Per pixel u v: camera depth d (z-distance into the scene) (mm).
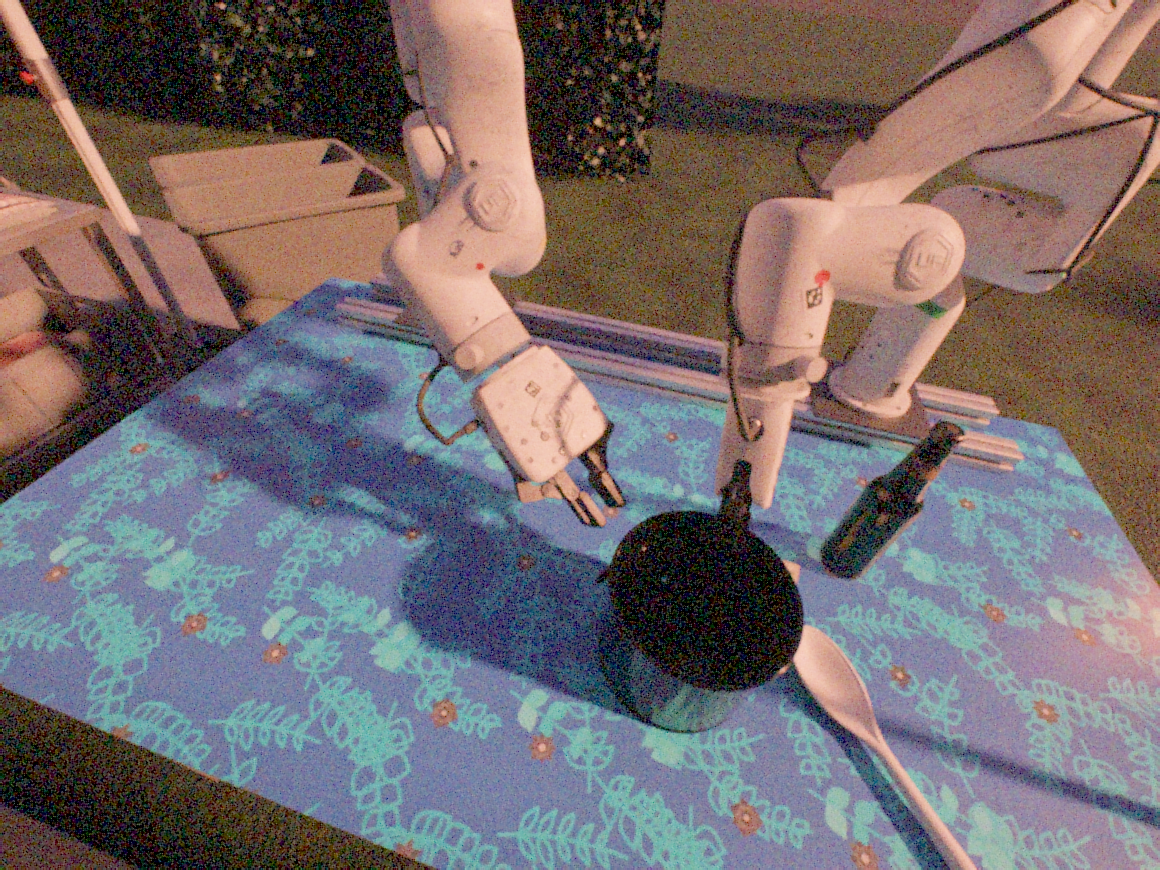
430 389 807
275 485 645
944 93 362
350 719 455
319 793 414
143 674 470
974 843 417
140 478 639
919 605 579
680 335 902
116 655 481
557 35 3354
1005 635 558
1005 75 332
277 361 835
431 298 404
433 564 577
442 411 771
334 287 1027
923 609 575
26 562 544
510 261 421
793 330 368
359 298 1001
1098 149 472
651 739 460
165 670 474
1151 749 479
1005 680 520
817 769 450
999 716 493
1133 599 603
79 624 500
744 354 389
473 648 510
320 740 442
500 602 548
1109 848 419
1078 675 529
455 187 386
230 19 3861
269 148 1444
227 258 1109
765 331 374
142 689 461
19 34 1328
